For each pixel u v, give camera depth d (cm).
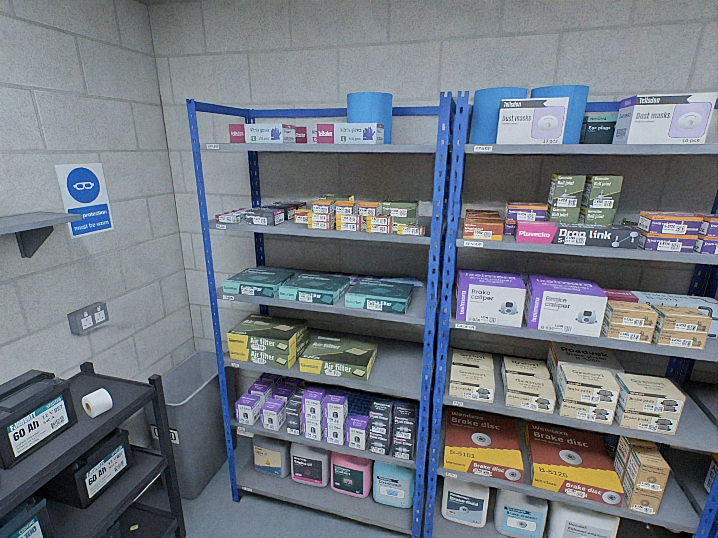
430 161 177.6
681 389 166.5
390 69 171.2
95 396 146.1
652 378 146.2
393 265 196.9
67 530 143.5
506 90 141.9
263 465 212.7
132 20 185.7
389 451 179.7
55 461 126.5
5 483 119.2
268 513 205.5
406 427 170.3
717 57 141.1
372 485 207.8
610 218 135.2
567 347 169.1
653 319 130.8
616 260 168.5
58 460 127.4
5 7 137.4
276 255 214.0
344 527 198.2
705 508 142.5
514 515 177.4
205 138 205.2
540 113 127.4
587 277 173.7
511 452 170.4
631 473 152.8
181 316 235.3
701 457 178.7
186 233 226.3
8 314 146.1
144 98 195.8
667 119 119.0
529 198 170.8
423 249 190.5
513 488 162.4
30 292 152.6
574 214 137.7
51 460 127.6
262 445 208.8
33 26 146.1
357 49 172.6
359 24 169.4
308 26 175.4
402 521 188.4
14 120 142.5
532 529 177.3
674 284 165.3
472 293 145.1
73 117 162.6
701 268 159.8
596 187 133.4
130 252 195.5
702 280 160.5
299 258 210.6
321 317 217.5
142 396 158.7
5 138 140.3
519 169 168.5
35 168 150.4
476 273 156.5
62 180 160.1
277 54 182.6
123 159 187.1
